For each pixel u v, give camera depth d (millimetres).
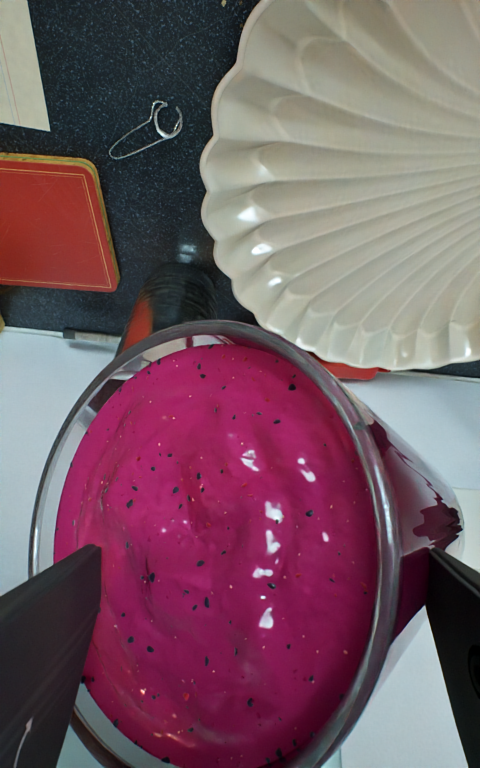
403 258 320
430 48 225
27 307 398
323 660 73
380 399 414
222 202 283
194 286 336
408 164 271
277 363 90
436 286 339
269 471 87
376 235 307
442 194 283
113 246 344
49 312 401
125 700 90
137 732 88
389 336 376
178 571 86
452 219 296
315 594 76
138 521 96
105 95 263
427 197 285
